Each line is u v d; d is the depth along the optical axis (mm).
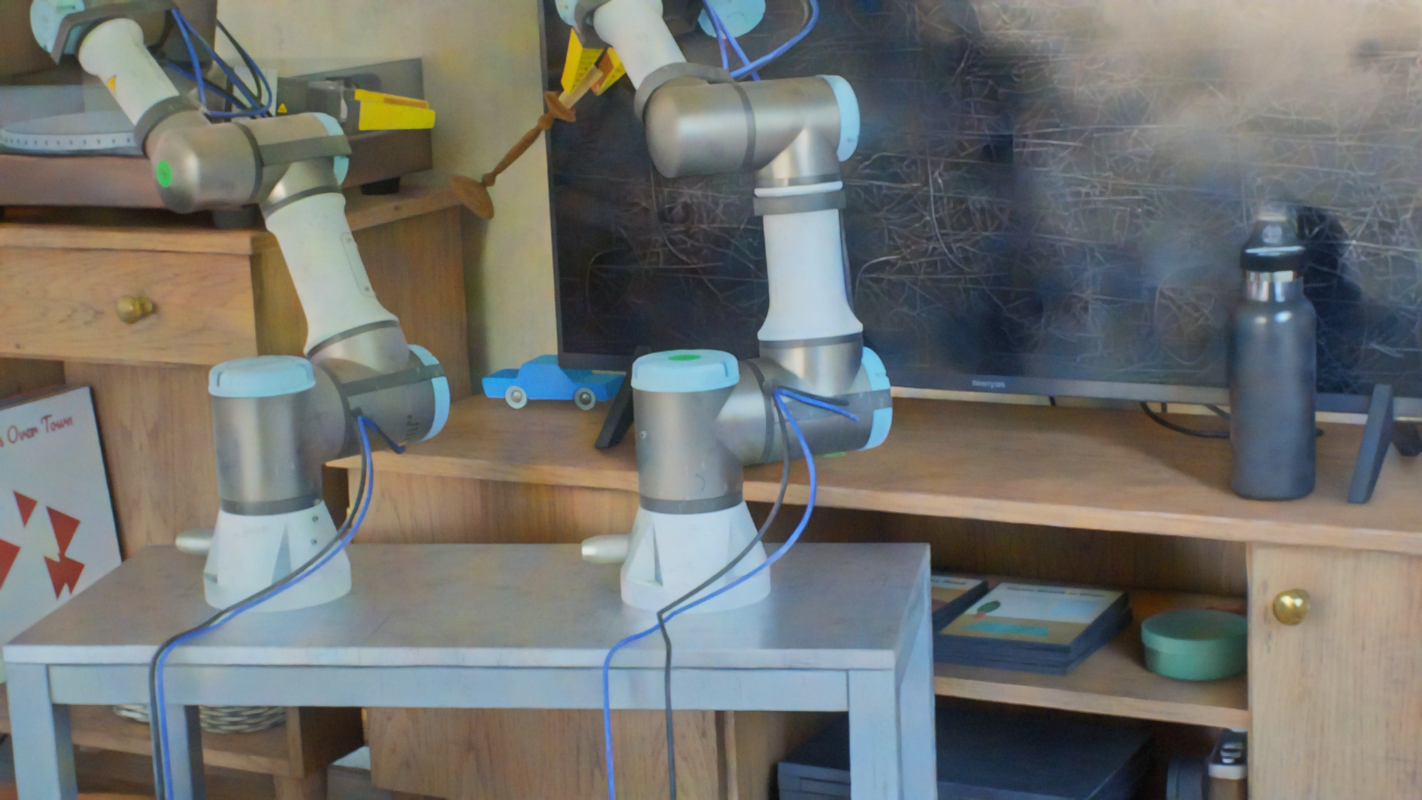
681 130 2176
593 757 2617
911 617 2235
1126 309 2432
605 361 2713
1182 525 2258
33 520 3194
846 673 2085
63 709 2231
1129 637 2543
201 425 3239
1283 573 2239
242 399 2249
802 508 2662
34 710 2208
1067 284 2455
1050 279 2462
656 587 2206
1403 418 2328
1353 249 2320
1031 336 2482
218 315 2708
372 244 2859
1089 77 2405
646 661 2108
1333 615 2225
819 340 2228
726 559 2206
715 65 2584
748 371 2225
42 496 3209
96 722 2966
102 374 3299
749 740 2585
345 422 2304
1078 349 2462
